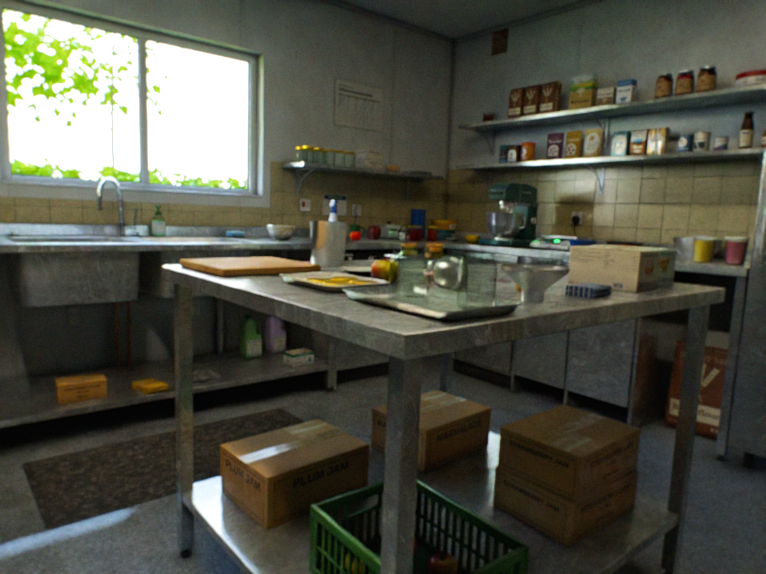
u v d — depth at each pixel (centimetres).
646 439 278.6
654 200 332.8
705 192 310.9
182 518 167.4
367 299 104.4
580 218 370.0
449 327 85.8
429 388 348.2
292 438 172.3
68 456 234.4
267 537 145.1
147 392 267.1
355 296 107.2
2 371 280.3
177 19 312.1
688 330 159.0
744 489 229.0
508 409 315.1
